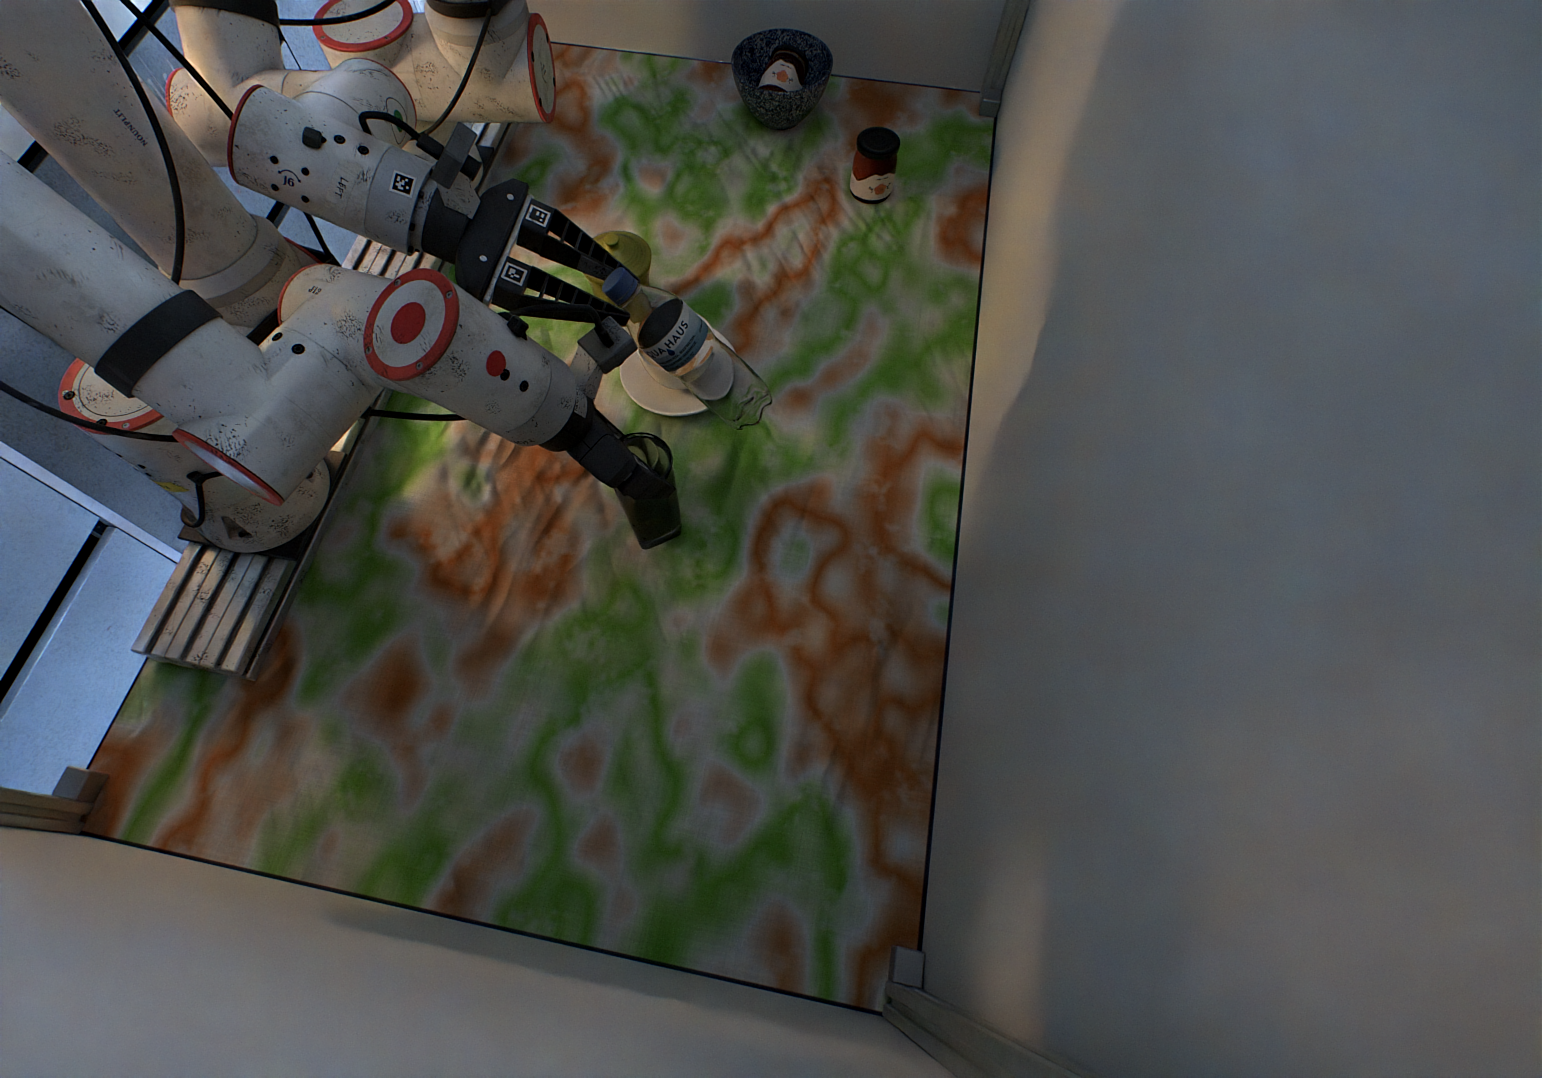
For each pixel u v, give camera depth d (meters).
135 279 0.487
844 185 1.149
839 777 0.788
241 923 0.447
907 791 0.781
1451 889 0.185
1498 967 0.170
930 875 0.739
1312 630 0.252
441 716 0.820
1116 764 0.379
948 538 0.901
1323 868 0.228
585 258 0.706
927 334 1.029
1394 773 0.208
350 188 0.617
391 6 0.920
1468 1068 0.172
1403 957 0.195
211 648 0.812
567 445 0.652
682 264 1.087
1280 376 0.296
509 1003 0.382
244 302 0.715
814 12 1.178
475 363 0.521
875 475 0.938
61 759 1.221
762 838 0.764
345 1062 0.233
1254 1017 0.246
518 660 0.845
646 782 0.788
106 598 1.252
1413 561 0.215
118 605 1.276
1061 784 0.446
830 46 1.218
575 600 0.874
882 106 1.223
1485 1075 0.168
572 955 0.652
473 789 0.787
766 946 0.723
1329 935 0.221
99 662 1.259
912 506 0.920
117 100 0.580
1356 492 0.243
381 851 0.763
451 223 0.645
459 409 0.553
